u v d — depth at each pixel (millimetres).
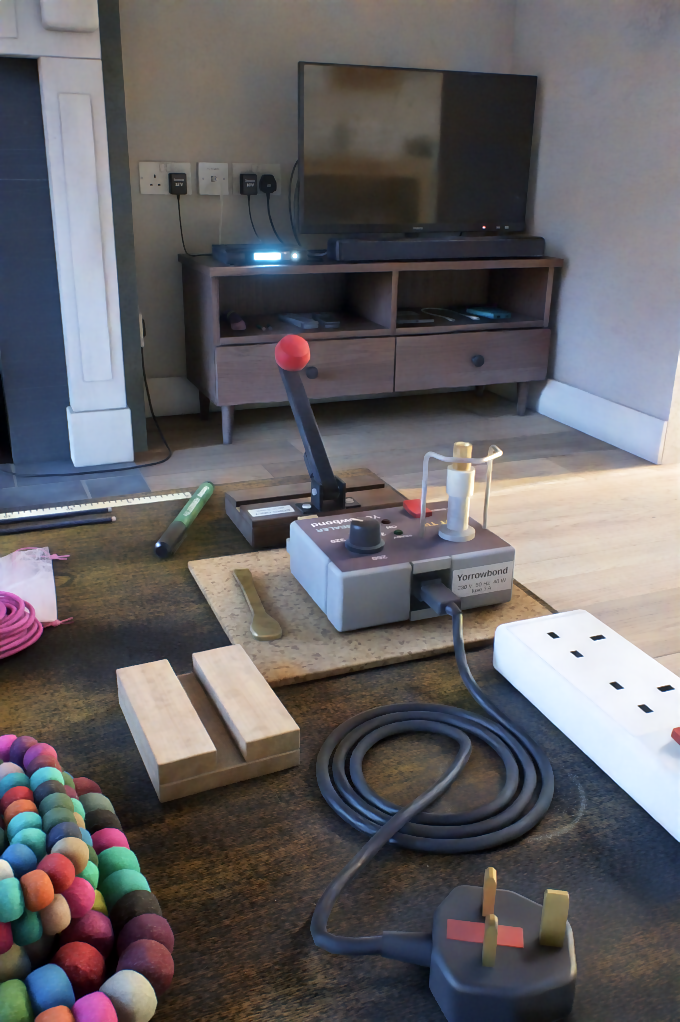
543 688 478
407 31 2615
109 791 421
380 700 496
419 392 3028
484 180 2627
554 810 414
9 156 2015
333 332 2437
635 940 345
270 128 2564
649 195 2286
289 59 2519
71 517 741
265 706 450
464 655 510
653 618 1554
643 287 2347
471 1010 303
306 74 2337
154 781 419
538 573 1718
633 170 2329
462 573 566
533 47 2656
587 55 2439
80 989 308
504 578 580
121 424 2245
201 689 485
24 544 688
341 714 483
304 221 2468
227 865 378
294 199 2481
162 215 2535
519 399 2782
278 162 2605
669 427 2331
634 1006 318
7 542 691
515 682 504
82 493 2071
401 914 355
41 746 376
